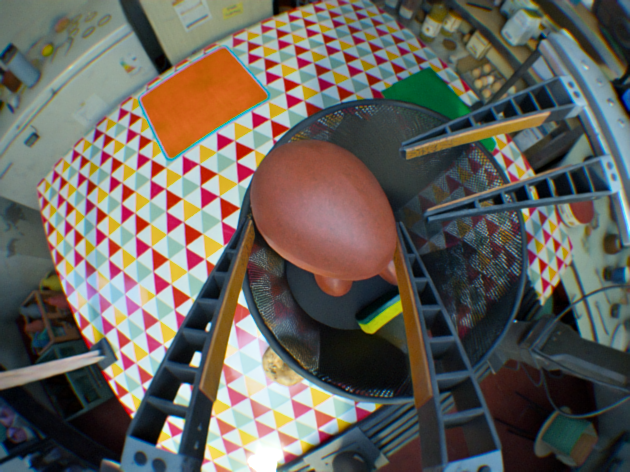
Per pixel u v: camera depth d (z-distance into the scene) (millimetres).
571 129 616
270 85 607
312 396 496
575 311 716
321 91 609
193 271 528
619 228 91
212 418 476
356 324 503
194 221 545
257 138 581
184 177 560
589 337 695
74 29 667
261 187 121
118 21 666
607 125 84
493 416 1280
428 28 957
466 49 1050
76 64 643
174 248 534
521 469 1182
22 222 932
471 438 67
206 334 89
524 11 507
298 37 641
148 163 563
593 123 92
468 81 985
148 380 482
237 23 1055
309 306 505
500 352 482
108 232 532
